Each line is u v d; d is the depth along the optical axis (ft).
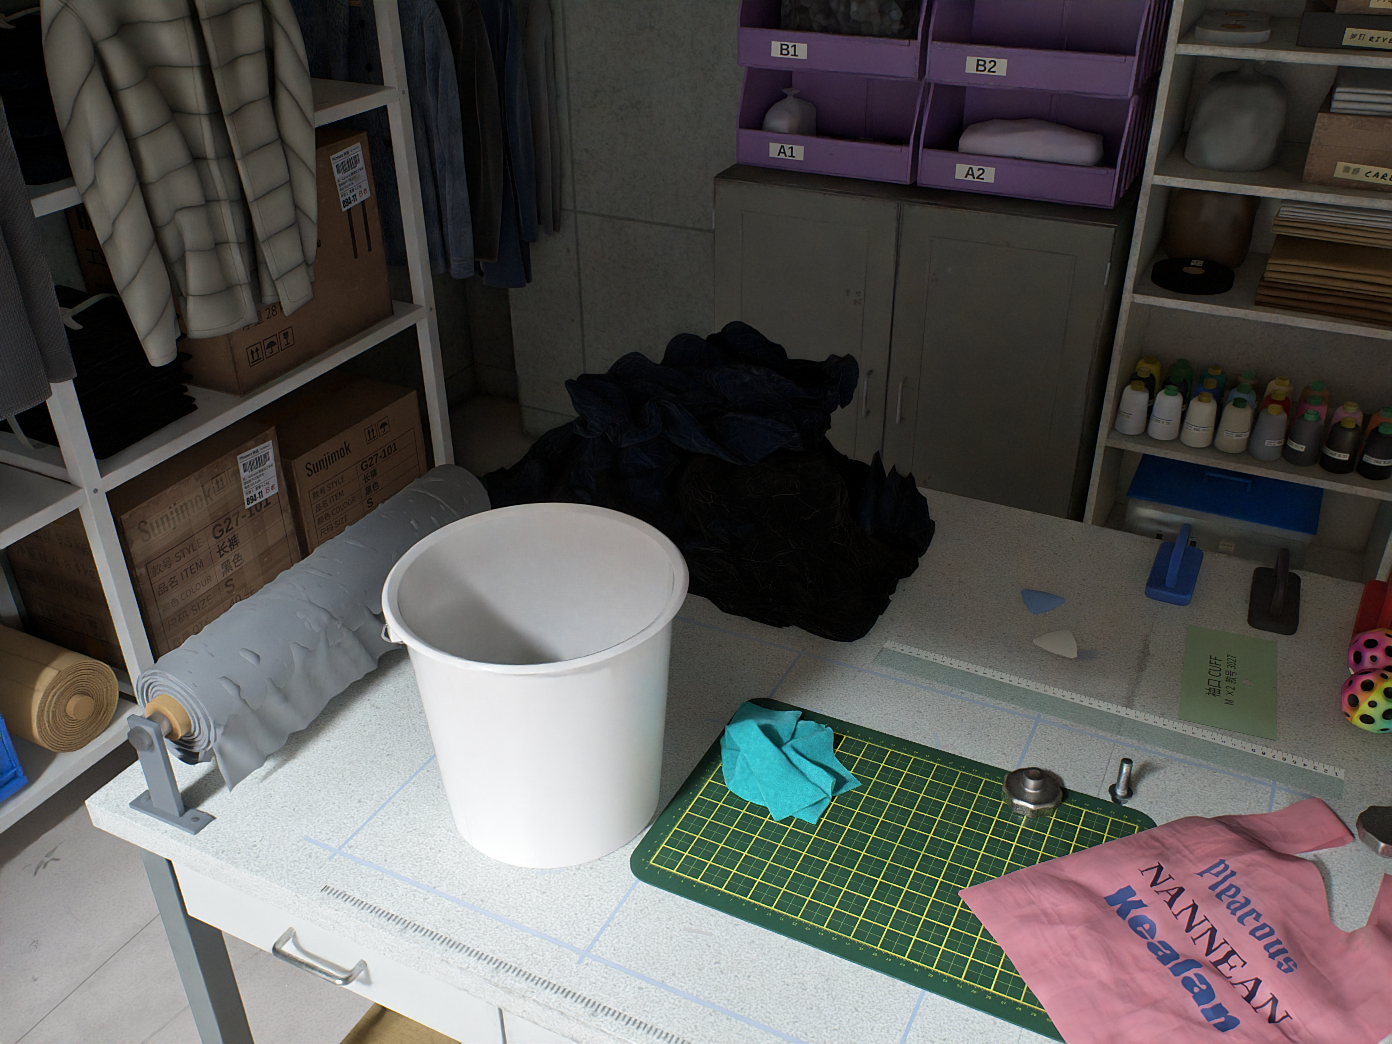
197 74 6.928
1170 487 9.257
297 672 4.313
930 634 4.970
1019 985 3.521
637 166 10.348
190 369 8.430
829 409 5.388
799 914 3.747
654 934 3.700
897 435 9.290
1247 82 7.846
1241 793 4.183
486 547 4.137
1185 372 9.085
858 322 9.004
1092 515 9.229
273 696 4.235
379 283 9.361
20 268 6.352
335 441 9.309
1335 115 7.493
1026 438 8.830
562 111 10.429
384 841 4.036
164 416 7.886
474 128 9.642
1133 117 7.942
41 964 6.879
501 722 3.562
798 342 9.304
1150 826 4.043
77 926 7.103
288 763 4.360
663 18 9.645
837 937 3.672
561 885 3.867
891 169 8.616
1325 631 4.959
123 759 8.308
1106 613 5.080
